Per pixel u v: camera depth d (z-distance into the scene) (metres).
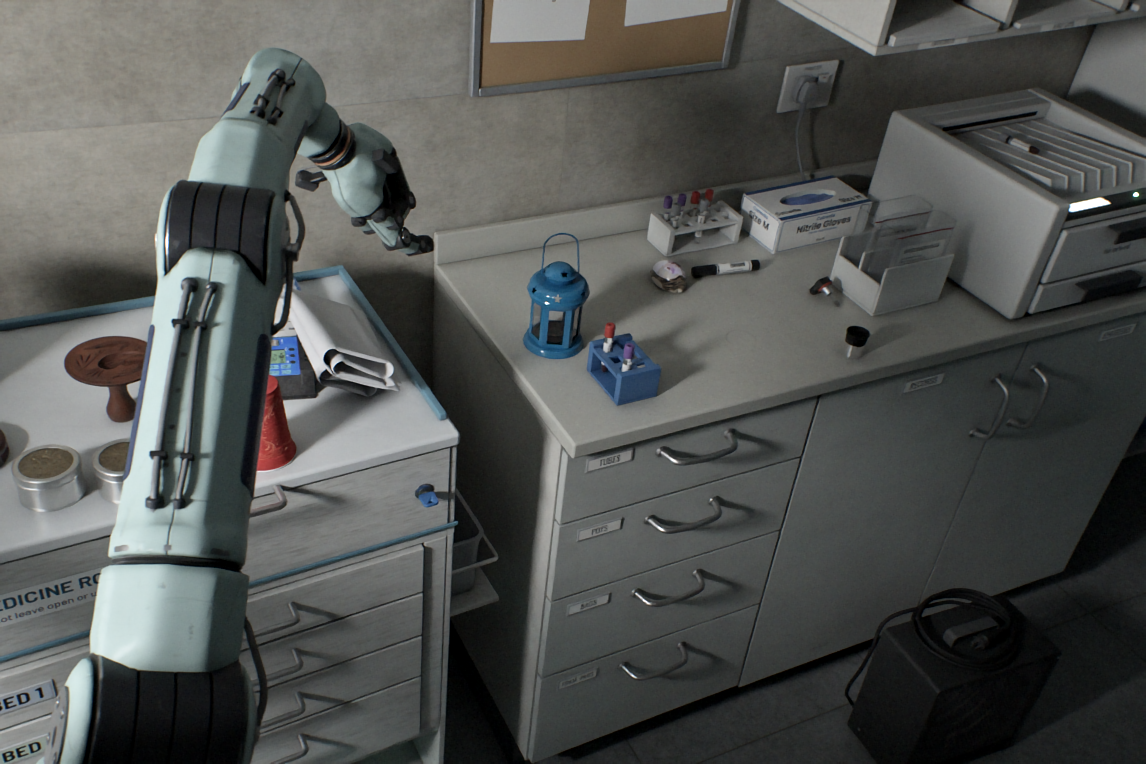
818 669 2.515
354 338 1.543
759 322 1.939
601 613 1.950
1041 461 2.340
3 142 1.576
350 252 1.917
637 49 1.929
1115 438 2.421
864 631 2.438
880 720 2.290
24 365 1.551
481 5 1.749
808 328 1.937
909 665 2.171
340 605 1.602
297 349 1.592
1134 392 2.338
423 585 1.676
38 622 1.375
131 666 0.802
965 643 2.213
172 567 0.816
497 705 2.240
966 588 2.290
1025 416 2.205
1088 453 2.409
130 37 1.569
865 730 2.343
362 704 1.758
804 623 2.299
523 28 1.807
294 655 1.600
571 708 2.084
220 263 0.917
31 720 1.458
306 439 1.481
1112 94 2.430
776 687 2.464
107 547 1.357
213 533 0.840
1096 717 2.493
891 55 2.223
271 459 1.420
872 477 2.090
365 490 1.502
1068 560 2.679
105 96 1.598
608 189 2.092
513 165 1.965
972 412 2.112
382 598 1.636
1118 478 3.157
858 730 2.365
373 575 1.598
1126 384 2.304
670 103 2.043
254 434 0.895
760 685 2.464
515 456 1.856
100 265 1.735
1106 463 2.471
